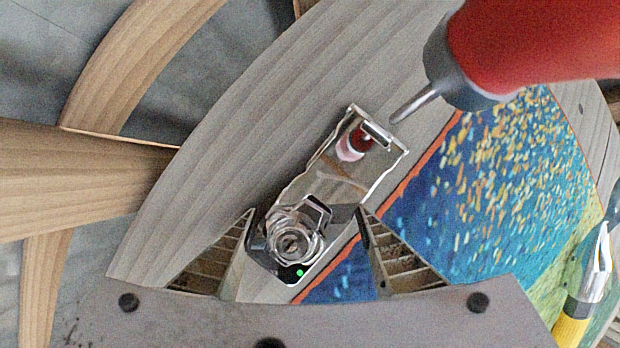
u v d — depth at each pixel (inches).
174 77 9.15
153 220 6.15
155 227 6.15
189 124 12.05
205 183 6.11
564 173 5.81
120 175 5.24
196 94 11.53
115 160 5.42
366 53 6.02
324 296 6.01
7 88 2.42
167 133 11.64
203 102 12.53
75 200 3.90
